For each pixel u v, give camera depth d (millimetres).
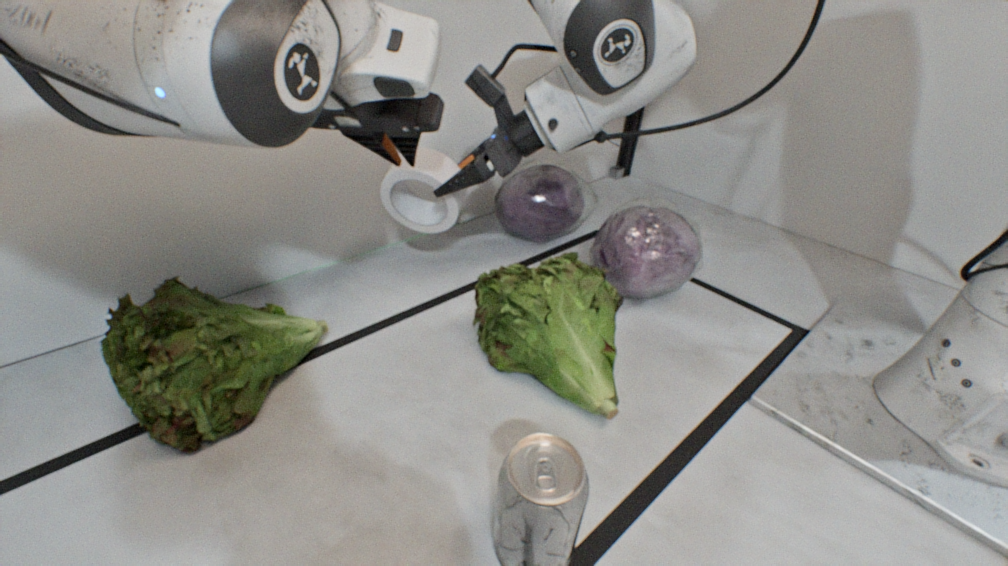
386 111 427
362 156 696
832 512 417
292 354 511
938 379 469
